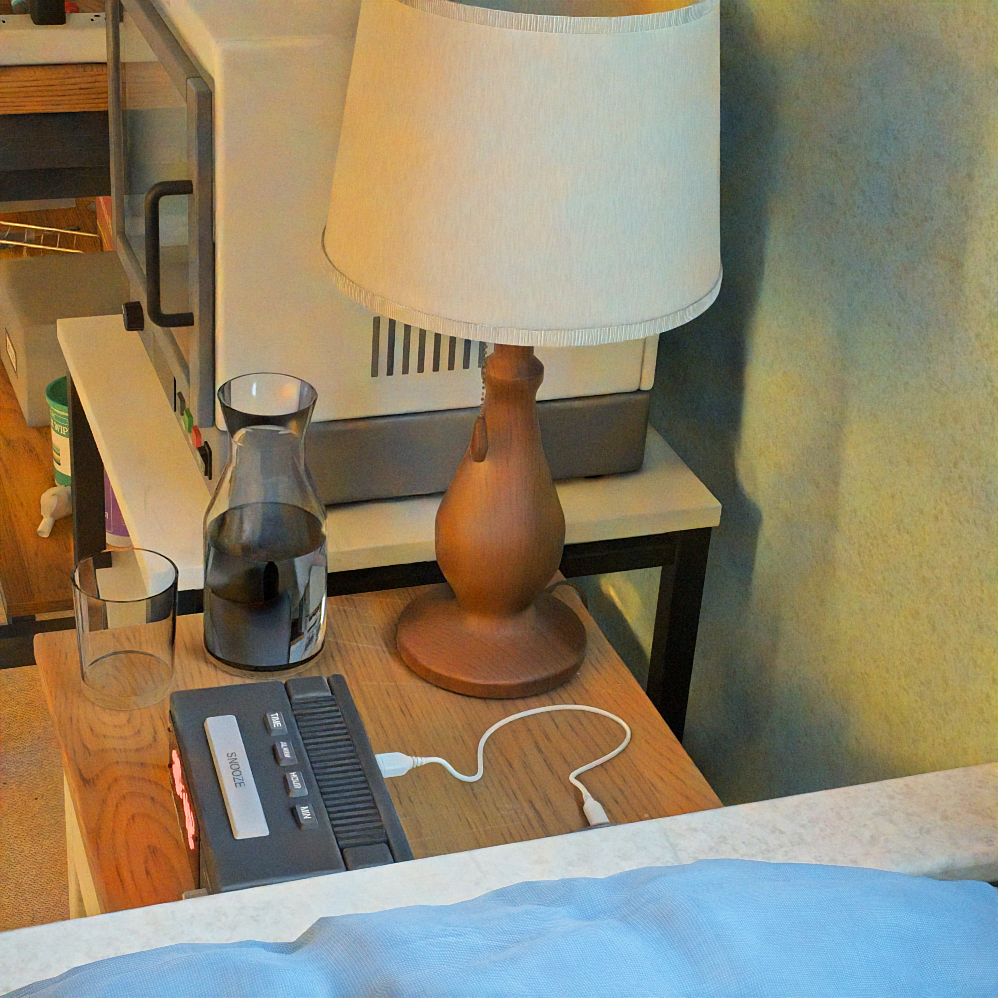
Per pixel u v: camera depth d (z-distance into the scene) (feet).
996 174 4.165
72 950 3.015
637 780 4.276
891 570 4.745
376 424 4.933
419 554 4.991
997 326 4.218
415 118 3.761
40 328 7.974
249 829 3.612
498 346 4.283
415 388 4.918
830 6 4.740
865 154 4.657
